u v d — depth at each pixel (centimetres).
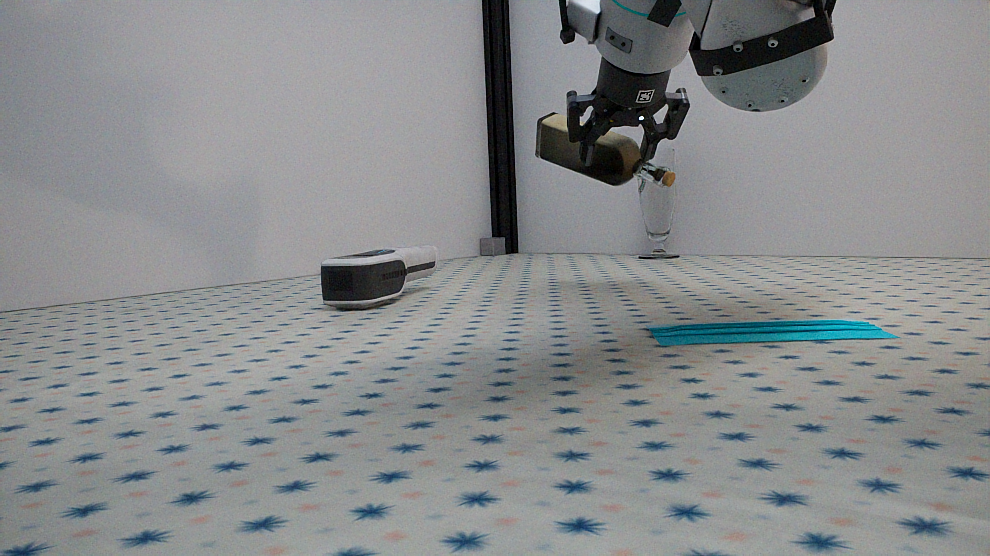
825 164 132.7
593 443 38.2
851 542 26.3
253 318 87.3
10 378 59.6
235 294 113.1
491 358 59.7
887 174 126.8
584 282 109.7
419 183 157.7
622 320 75.2
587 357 58.6
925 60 121.8
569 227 166.1
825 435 37.8
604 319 76.2
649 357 57.7
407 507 31.1
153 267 117.9
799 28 61.7
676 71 147.7
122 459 38.6
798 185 135.8
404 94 154.0
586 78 160.0
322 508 31.3
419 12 156.3
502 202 171.4
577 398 46.8
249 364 61.3
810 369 51.7
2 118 102.3
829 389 46.4
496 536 28.1
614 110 91.7
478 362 58.5
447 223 163.9
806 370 51.4
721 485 32.0
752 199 141.1
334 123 141.8
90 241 111.0
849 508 29.1
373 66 148.1
